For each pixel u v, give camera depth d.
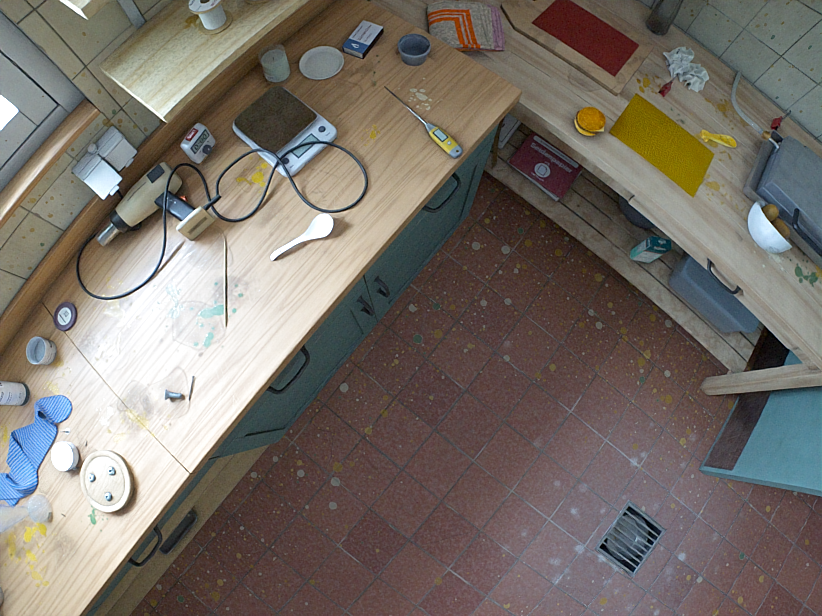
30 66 0.646
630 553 1.736
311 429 1.786
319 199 1.025
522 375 1.835
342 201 1.024
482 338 1.867
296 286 0.981
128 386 0.931
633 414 1.800
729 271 1.093
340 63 1.098
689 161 1.148
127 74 0.718
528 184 1.791
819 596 1.601
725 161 1.155
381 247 1.003
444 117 1.074
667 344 1.864
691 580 1.636
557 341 1.868
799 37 1.045
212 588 1.637
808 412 1.300
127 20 0.726
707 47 1.295
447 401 1.813
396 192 1.029
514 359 1.849
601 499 1.725
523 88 1.189
